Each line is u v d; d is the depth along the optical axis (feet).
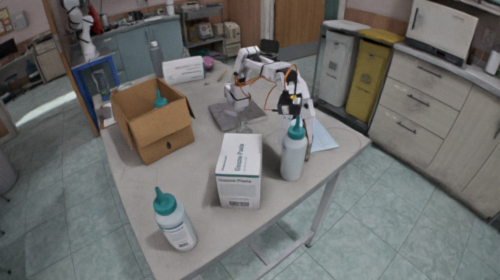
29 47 9.803
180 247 1.293
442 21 3.146
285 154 1.631
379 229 4.018
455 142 3.822
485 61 3.485
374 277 3.321
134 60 7.606
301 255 3.743
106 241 3.866
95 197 4.680
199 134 2.271
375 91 5.352
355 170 5.242
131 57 7.465
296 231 4.108
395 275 3.292
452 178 4.144
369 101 5.623
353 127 6.581
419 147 4.626
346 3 5.796
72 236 3.869
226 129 2.300
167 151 2.020
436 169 4.435
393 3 4.712
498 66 3.259
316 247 3.842
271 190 1.726
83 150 5.996
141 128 1.686
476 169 3.574
